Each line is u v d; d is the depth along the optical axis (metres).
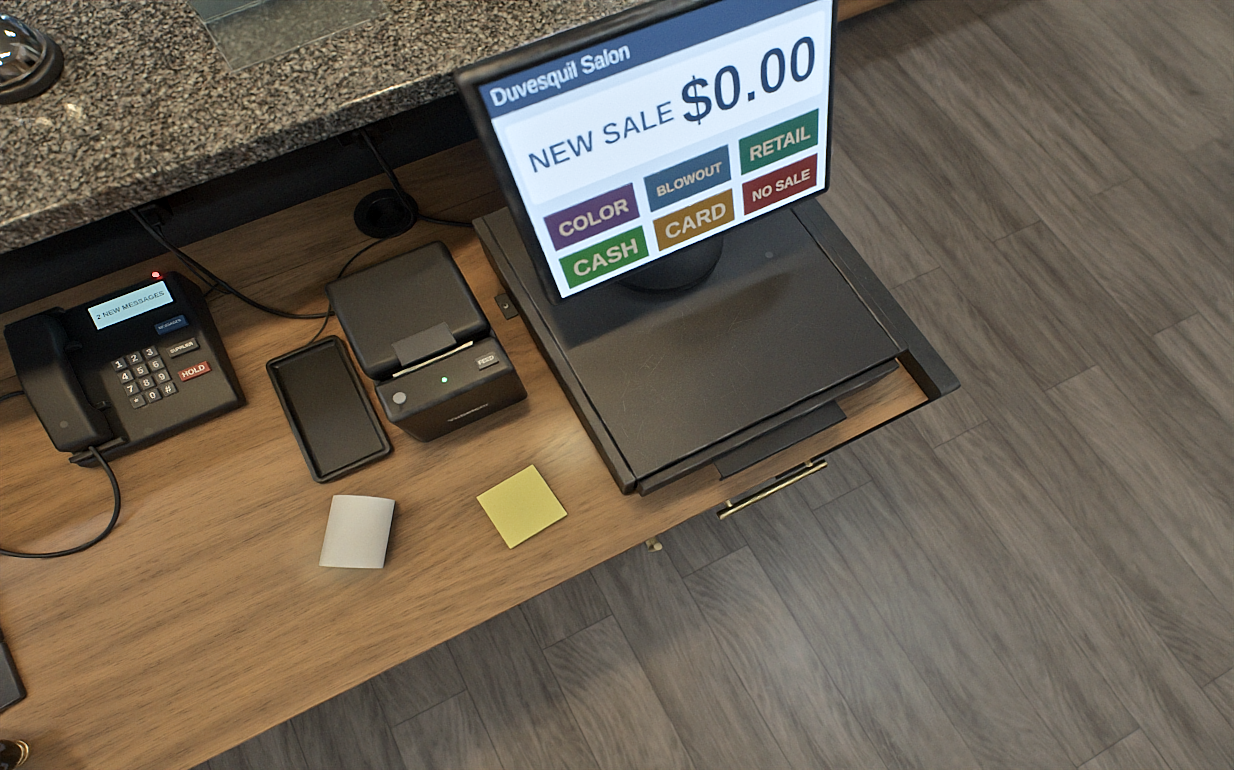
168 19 0.554
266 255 0.803
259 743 1.285
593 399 0.644
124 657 0.647
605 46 0.438
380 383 0.623
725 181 0.559
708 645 1.361
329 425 0.723
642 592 1.394
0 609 0.660
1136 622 1.393
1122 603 1.405
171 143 0.511
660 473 0.634
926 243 1.702
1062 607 1.400
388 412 0.613
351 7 0.562
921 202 1.744
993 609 1.396
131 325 0.715
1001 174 1.780
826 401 0.663
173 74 0.534
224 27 0.552
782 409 0.646
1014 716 1.327
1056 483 1.492
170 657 0.648
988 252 1.696
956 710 1.328
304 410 0.729
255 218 0.817
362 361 0.617
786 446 0.660
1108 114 1.858
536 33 0.556
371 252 0.807
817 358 0.663
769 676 1.343
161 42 0.545
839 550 1.432
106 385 0.702
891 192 1.753
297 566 0.680
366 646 0.655
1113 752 1.308
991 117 1.846
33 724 0.626
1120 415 1.551
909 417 1.539
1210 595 1.415
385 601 0.670
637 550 1.424
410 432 0.661
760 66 0.498
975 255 1.692
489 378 0.627
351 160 0.802
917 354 0.742
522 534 0.686
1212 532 1.461
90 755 0.618
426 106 0.778
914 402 0.754
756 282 0.691
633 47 0.446
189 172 0.516
